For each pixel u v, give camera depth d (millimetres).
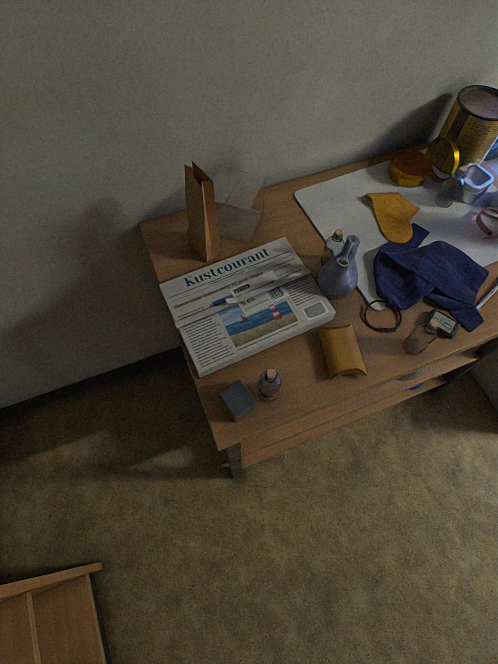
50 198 756
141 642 1140
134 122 692
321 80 763
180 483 1345
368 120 897
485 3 751
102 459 1378
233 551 1253
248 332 731
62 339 1171
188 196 740
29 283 926
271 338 726
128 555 1243
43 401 1445
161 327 1333
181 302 759
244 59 671
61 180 733
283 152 883
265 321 742
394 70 806
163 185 834
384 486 1348
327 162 963
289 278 780
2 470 1356
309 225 893
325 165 969
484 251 861
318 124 852
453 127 892
